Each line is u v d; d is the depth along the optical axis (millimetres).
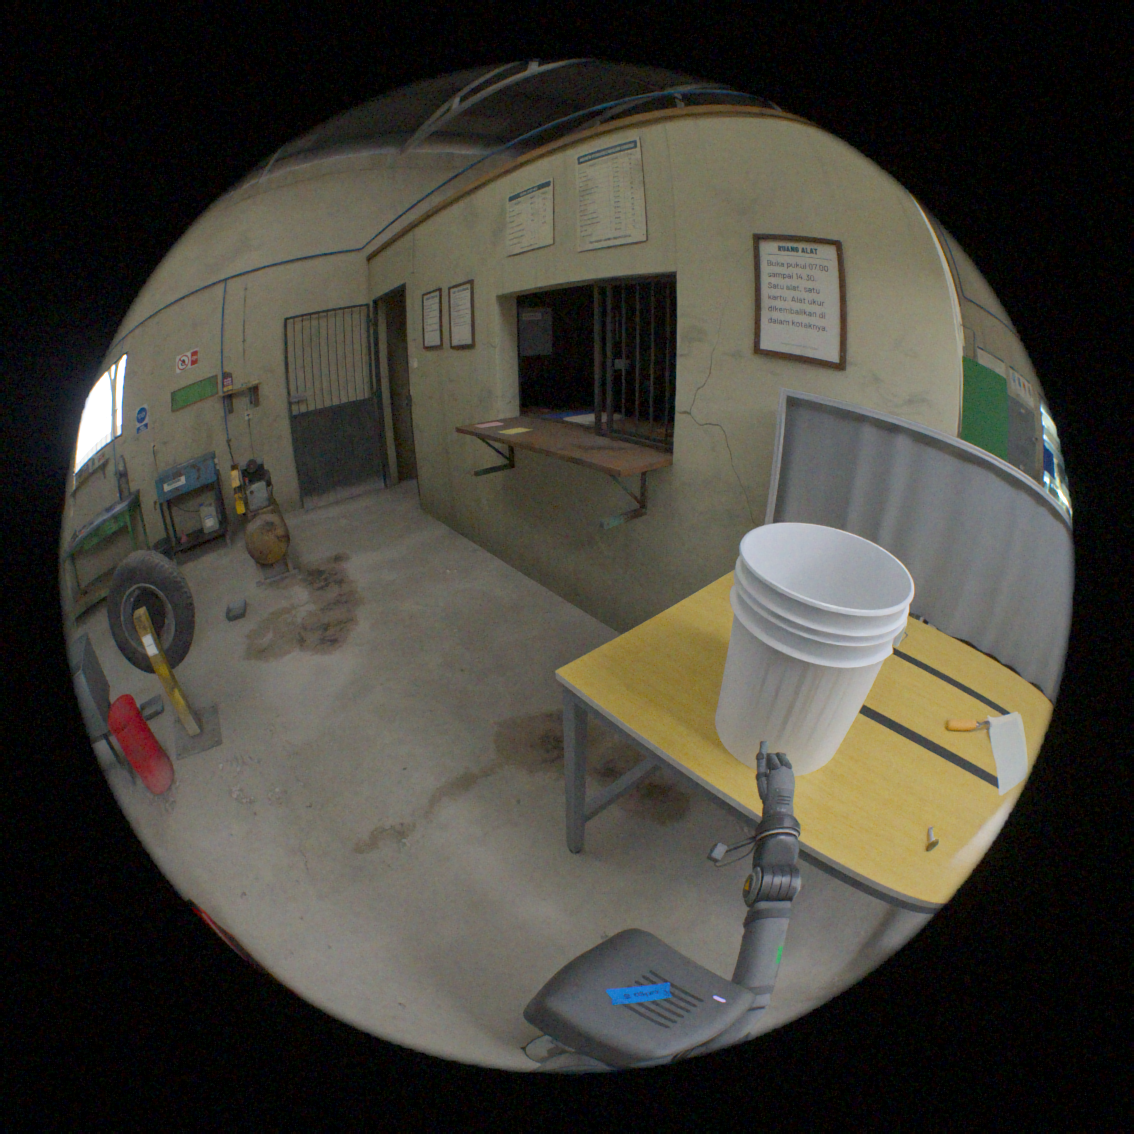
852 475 1153
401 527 3824
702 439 1695
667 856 1297
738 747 734
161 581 1393
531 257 2047
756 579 626
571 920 1093
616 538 2255
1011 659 794
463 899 1148
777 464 1320
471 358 2773
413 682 2106
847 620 530
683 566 1974
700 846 1318
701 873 1219
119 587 1208
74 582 2227
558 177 1679
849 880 501
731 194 1145
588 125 3320
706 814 1439
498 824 1433
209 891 814
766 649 629
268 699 1906
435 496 3834
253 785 1422
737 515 1680
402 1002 716
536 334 2719
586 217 1673
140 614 1268
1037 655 663
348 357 4145
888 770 650
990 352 2280
